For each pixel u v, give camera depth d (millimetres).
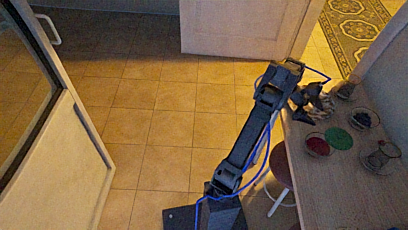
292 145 978
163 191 1628
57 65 965
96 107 2028
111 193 1611
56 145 1039
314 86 896
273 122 1371
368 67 1168
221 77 2283
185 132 1907
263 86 719
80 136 1230
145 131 1902
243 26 2181
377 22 2864
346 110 1094
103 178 1558
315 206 839
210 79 2263
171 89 2174
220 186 773
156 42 2558
